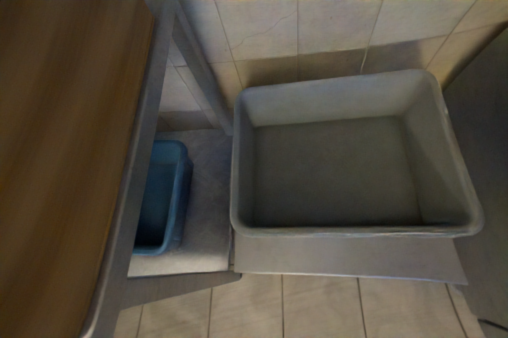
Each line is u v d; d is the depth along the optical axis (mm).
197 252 949
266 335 1031
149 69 410
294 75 887
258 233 566
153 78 414
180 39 644
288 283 1083
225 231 960
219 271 823
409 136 734
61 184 261
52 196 252
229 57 816
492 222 723
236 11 672
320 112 789
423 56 807
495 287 751
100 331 294
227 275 895
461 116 811
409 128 733
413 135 714
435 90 625
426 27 715
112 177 329
